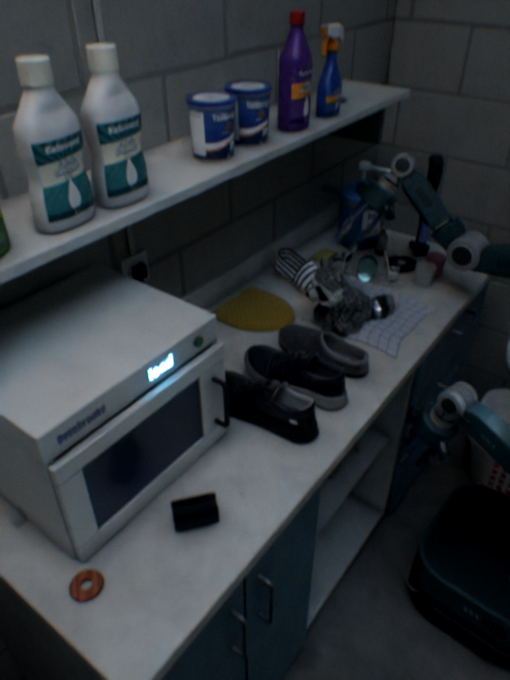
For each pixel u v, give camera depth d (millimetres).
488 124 2024
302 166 1904
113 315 1116
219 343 1143
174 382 1051
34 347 1031
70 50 1081
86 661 902
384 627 1824
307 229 2046
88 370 977
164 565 1025
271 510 1122
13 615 1204
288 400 1312
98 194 1026
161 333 1066
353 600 1897
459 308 1714
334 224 2201
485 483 2241
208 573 1012
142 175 1055
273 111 1591
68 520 948
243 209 1719
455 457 2407
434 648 1770
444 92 2065
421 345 1563
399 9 2022
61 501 921
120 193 1028
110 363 993
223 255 1722
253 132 1309
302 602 1497
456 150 2136
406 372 1469
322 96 1498
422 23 1998
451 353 1916
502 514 1868
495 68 1926
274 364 1393
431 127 2151
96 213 1025
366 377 1452
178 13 1258
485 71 1949
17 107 1038
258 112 1286
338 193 2017
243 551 1048
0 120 1020
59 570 1018
